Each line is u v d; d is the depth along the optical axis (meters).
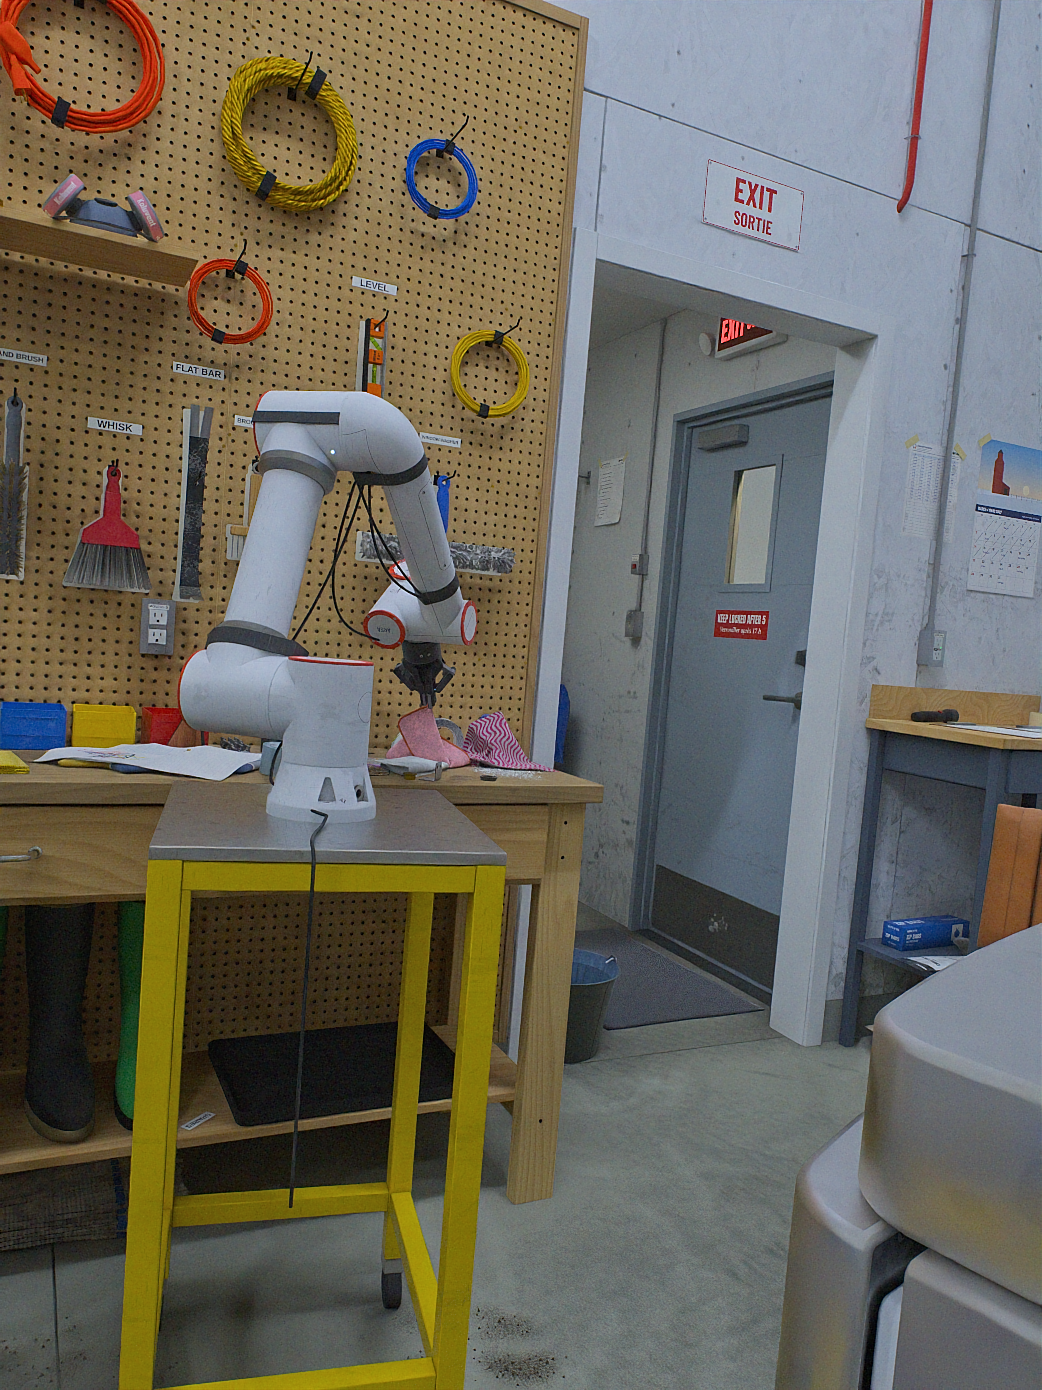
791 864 3.087
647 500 4.082
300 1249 1.852
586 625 4.517
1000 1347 0.423
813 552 3.315
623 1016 3.117
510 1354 1.626
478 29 2.263
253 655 1.399
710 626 3.794
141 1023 1.150
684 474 3.947
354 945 2.346
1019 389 3.148
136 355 2.024
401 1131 1.683
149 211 1.847
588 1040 2.763
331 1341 1.623
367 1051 2.199
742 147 2.622
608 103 2.446
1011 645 3.244
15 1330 1.591
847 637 2.923
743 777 3.586
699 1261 1.913
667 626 3.993
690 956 3.772
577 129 2.383
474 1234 1.280
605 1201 2.092
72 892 1.613
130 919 1.910
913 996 0.535
